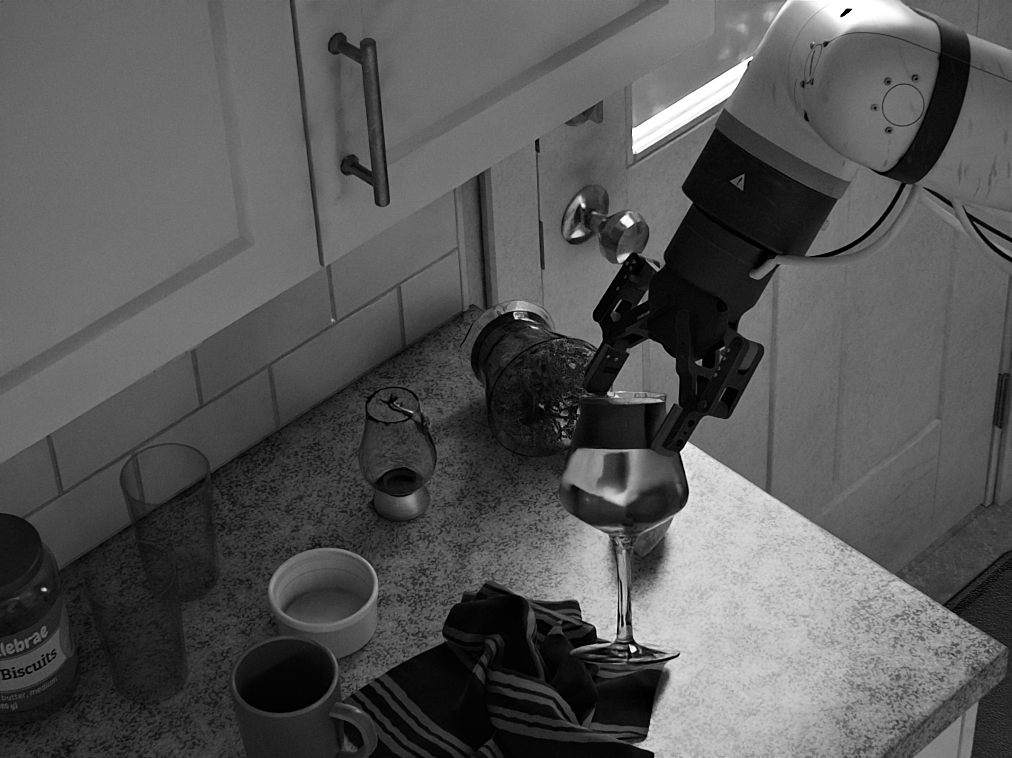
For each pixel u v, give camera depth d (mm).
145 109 1497
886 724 1940
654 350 2636
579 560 2094
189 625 2056
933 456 3226
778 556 2086
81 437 2051
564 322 2489
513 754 1931
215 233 1592
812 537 2102
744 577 2070
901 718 1944
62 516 2079
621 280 1812
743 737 1938
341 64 1590
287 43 1546
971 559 3339
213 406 2152
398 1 1613
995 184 1585
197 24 1495
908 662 1989
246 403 2182
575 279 2468
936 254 2985
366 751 1881
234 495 2172
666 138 2471
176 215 1558
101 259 1529
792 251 1726
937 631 2013
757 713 1956
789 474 2968
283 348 2183
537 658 1947
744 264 1729
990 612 3251
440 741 1943
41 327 1519
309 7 1545
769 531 2109
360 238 1683
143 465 2122
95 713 1985
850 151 1584
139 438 2103
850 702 1960
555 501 2149
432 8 1639
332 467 2194
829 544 2094
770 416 2883
